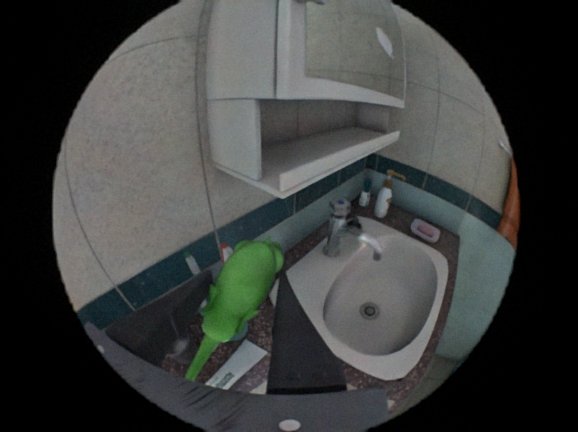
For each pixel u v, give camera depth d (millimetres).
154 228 244
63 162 94
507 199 297
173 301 102
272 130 341
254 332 344
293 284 432
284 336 79
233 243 377
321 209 592
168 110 198
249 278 131
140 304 252
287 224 489
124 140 170
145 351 59
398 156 654
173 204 257
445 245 531
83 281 153
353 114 530
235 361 271
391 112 599
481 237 483
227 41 161
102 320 183
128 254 220
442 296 362
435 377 568
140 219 223
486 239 463
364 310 505
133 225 217
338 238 477
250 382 253
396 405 163
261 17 121
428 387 511
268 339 332
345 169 615
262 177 231
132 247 223
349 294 550
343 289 538
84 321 134
